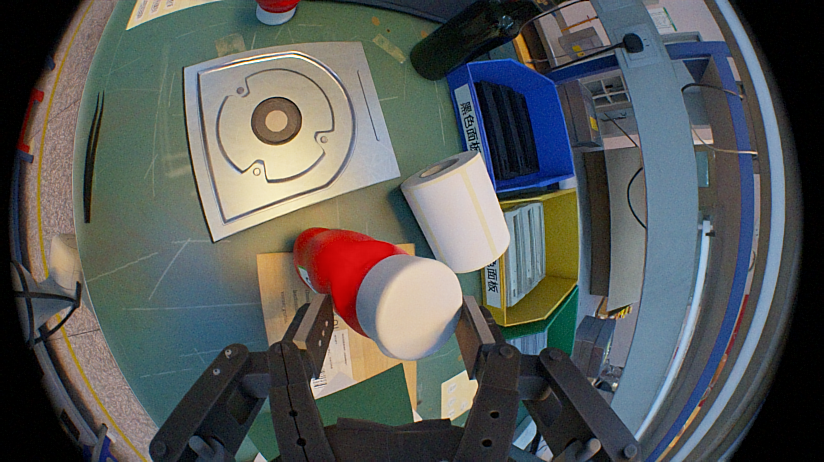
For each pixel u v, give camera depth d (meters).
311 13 0.205
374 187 0.260
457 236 0.231
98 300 0.091
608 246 0.689
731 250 0.198
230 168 0.150
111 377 0.347
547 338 0.490
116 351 0.096
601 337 0.614
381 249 0.120
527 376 0.070
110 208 0.107
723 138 0.194
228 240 0.180
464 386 0.351
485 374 0.068
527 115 0.390
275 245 0.205
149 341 0.126
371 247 0.119
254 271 0.193
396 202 0.275
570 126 0.548
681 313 0.254
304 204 0.181
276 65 0.161
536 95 0.396
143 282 0.129
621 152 0.542
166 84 0.130
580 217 0.658
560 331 0.458
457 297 0.108
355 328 0.115
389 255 0.117
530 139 0.396
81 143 0.071
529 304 0.372
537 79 0.344
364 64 0.204
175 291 0.149
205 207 0.138
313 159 0.184
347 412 0.233
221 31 0.152
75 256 0.119
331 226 0.235
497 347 0.080
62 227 0.250
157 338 0.132
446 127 0.316
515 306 0.378
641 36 0.208
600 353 0.575
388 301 0.089
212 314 0.169
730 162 0.180
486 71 0.310
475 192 0.219
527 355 0.080
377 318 0.088
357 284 0.107
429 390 0.309
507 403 0.052
